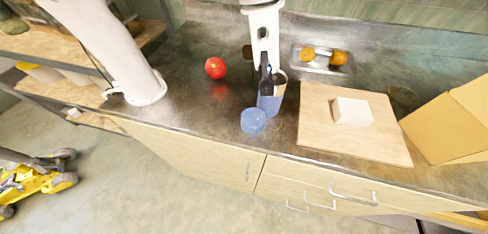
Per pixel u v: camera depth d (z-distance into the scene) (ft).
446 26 1.850
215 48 2.100
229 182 2.926
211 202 3.663
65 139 4.548
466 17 1.746
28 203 3.615
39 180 3.491
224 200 3.690
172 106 1.528
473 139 0.984
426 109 1.215
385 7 1.850
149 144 2.117
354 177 1.273
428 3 1.733
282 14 2.135
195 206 3.614
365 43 2.165
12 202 3.432
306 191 2.025
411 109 1.536
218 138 1.338
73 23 0.916
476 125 0.968
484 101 0.944
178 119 1.441
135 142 4.516
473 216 2.185
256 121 1.289
